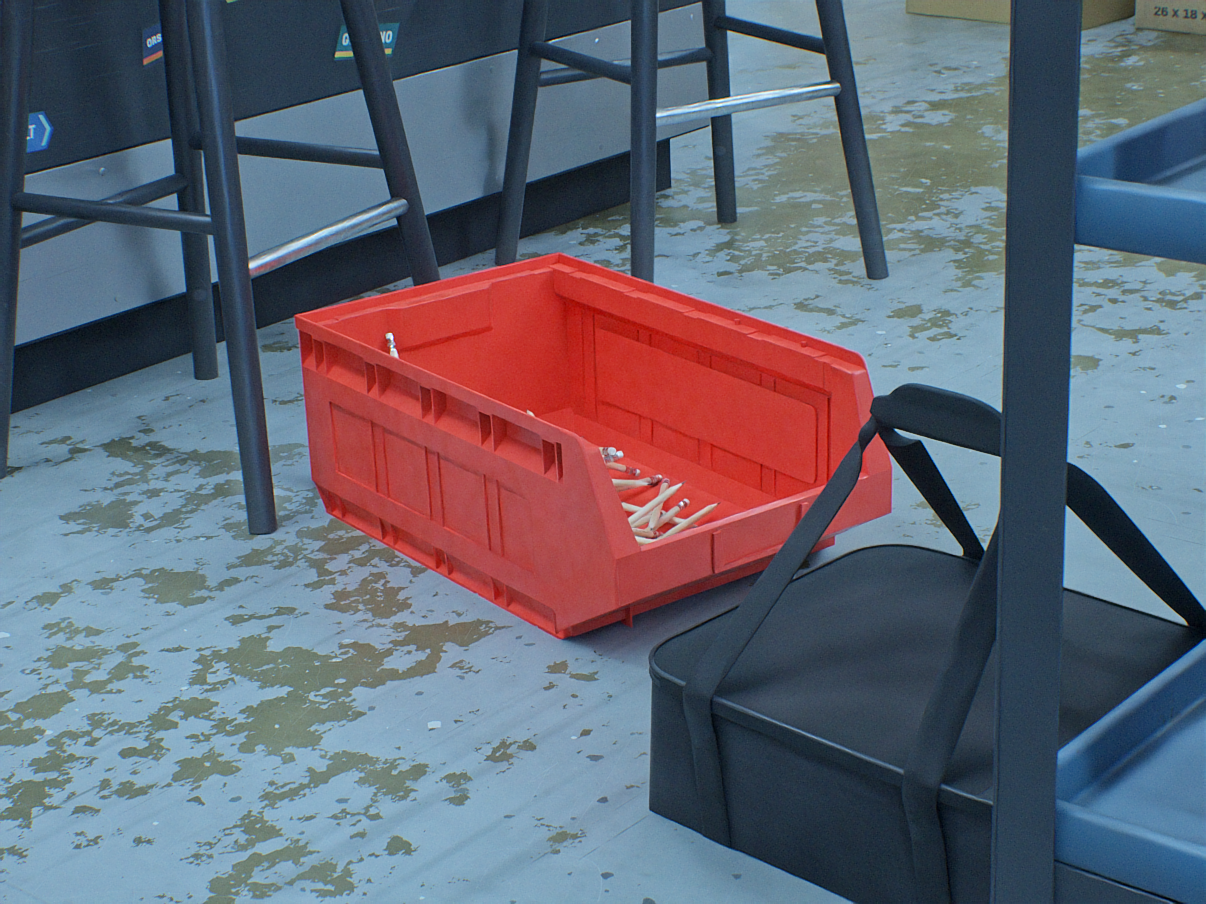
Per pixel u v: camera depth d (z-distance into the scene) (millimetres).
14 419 2583
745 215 3273
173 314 2750
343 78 2811
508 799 1736
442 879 1633
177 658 1988
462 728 1846
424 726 1852
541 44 2942
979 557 1798
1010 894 1316
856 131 2895
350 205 2862
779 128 3771
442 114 2955
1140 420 2440
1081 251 3039
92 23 2511
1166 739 1413
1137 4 4426
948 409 1571
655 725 1668
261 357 2756
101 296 2594
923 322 2782
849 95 2881
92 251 2572
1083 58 4199
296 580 2134
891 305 2851
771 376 2161
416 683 1925
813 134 3722
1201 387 2528
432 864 1653
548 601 1988
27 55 2275
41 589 2137
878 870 1546
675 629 2003
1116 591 2041
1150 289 2871
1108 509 1581
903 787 1490
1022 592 1250
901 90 4005
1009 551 1247
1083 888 1286
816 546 2126
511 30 3023
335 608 2072
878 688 1598
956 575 1771
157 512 2305
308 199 2806
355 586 2116
